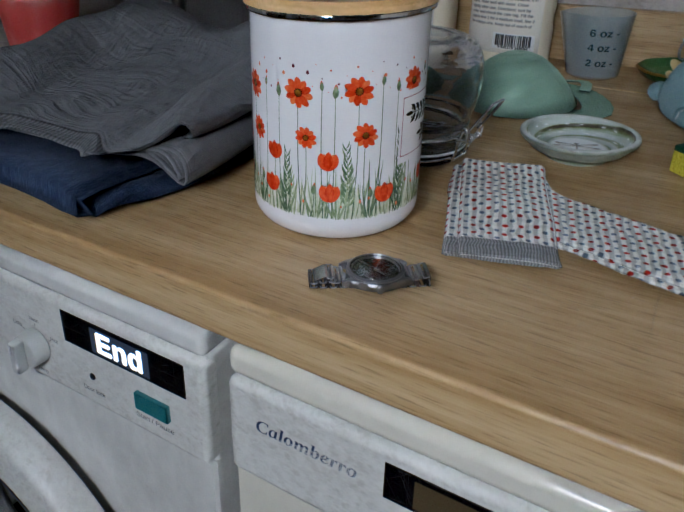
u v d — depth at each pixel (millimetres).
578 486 341
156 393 513
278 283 423
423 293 410
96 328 525
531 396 328
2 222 529
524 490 353
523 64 697
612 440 303
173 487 562
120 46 709
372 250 458
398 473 397
